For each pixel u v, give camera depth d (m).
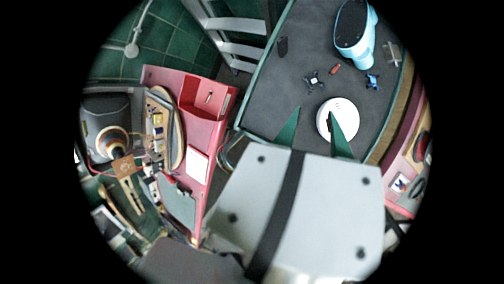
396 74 0.136
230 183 0.074
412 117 0.112
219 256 0.059
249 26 0.341
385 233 0.334
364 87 0.194
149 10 0.195
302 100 0.259
